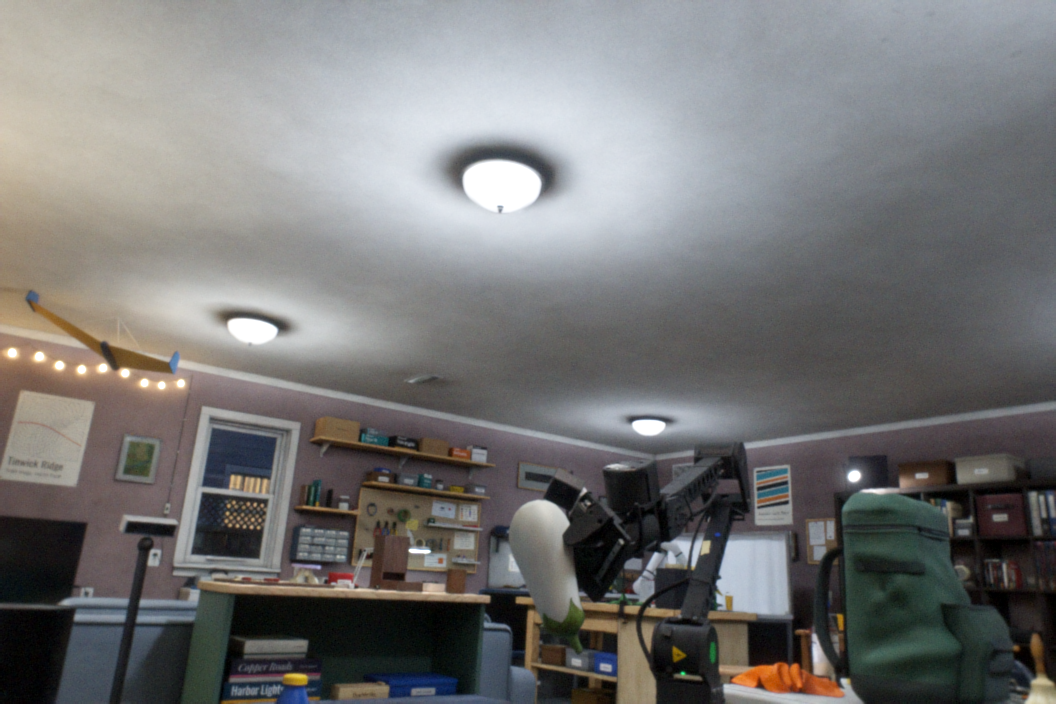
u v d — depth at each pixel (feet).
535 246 11.386
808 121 8.036
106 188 10.361
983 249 10.668
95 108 8.534
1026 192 9.156
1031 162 8.540
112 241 12.075
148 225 11.426
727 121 8.115
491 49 7.223
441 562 22.137
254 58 7.543
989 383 16.963
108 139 9.149
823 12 6.534
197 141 9.082
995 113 7.733
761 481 24.425
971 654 4.866
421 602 9.483
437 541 22.198
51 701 2.352
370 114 8.353
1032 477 17.178
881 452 21.408
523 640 18.338
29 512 16.459
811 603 22.121
